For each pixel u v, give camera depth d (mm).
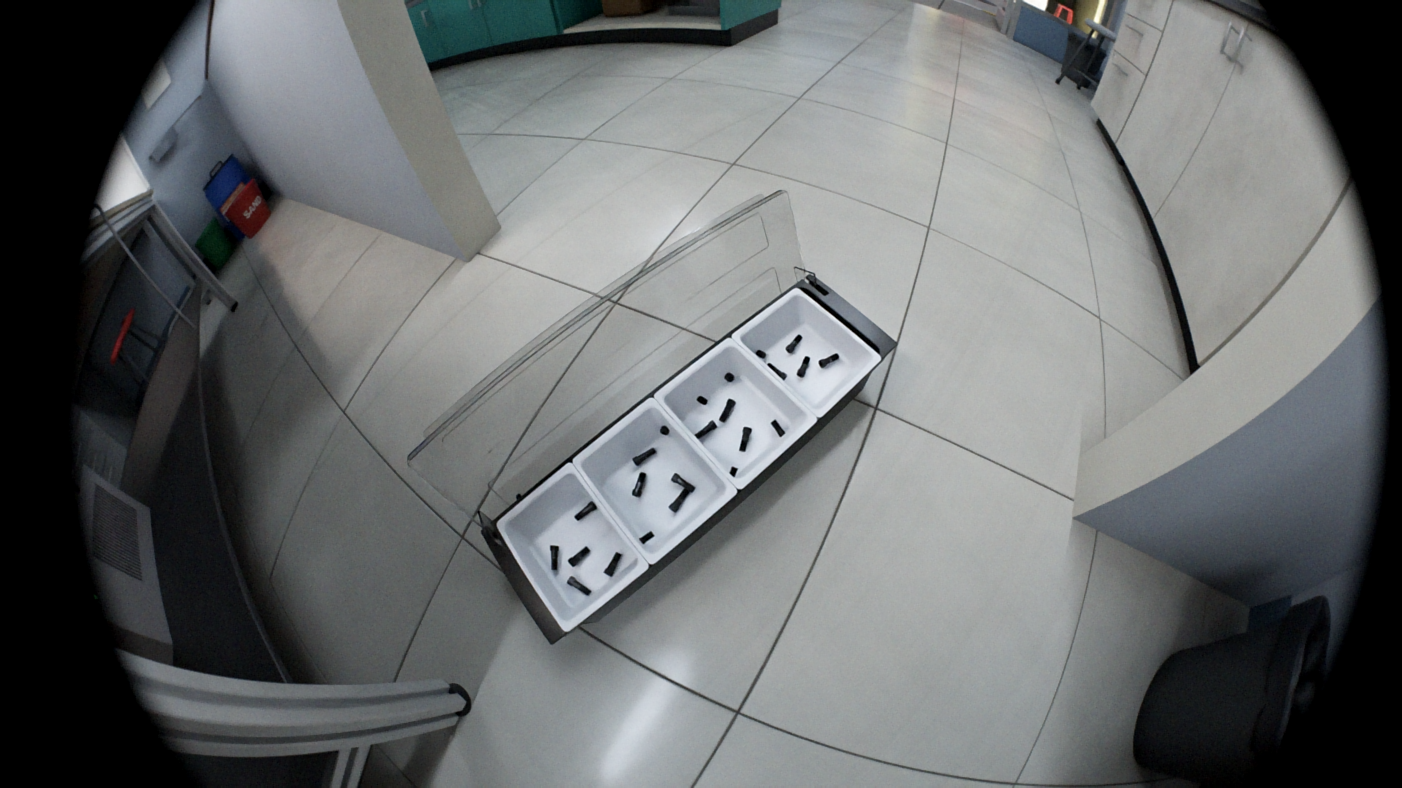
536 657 407
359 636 392
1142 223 777
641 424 457
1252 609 271
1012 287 631
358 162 536
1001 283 635
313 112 422
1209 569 320
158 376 388
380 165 514
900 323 596
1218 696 145
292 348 648
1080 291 633
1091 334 587
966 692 368
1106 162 934
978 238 686
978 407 532
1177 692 231
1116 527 405
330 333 652
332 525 467
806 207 715
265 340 678
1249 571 245
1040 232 706
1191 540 314
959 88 1062
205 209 814
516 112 1016
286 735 103
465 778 316
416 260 721
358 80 320
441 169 537
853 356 506
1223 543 267
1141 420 354
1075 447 495
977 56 1334
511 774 330
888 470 499
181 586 167
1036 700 345
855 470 502
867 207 716
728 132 848
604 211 729
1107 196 817
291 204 1092
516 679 392
